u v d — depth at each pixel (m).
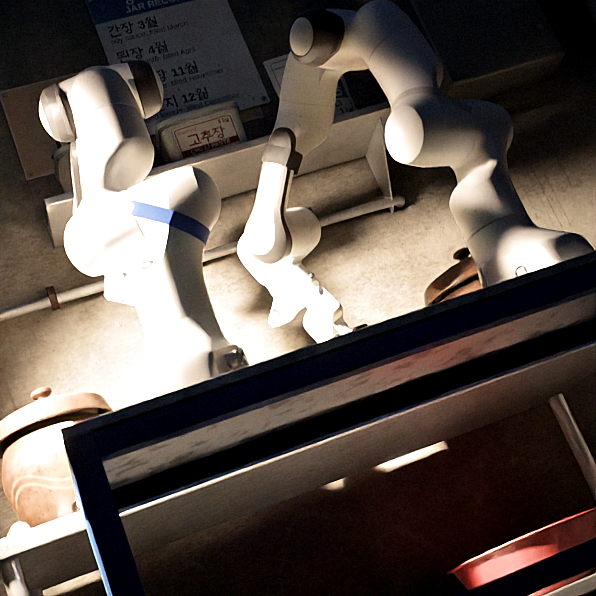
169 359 1.526
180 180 1.661
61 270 2.569
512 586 1.375
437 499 2.474
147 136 1.754
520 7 2.859
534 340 1.908
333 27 1.942
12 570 1.838
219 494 2.025
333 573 2.384
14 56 2.767
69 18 2.829
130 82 1.876
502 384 2.106
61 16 2.828
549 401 2.498
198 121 2.555
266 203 2.087
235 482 1.978
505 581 1.376
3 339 2.490
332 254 2.670
